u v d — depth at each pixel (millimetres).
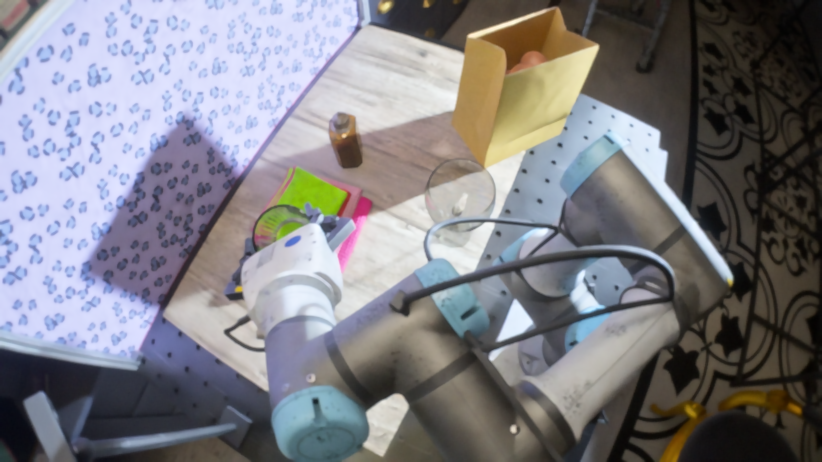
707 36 2103
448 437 213
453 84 875
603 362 232
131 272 586
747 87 1926
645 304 233
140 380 840
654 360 1352
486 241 732
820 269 1399
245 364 653
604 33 2042
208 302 697
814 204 1591
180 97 548
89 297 501
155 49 454
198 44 528
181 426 1089
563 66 586
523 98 620
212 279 714
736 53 2056
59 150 370
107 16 351
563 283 445
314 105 862
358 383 229
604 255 164
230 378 645
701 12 2220
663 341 243
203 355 660
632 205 274
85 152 414
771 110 1859
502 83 561
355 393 230
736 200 1609
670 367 1335
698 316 246
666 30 2092
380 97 865
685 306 241
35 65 287
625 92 1859
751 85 1936
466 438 208
